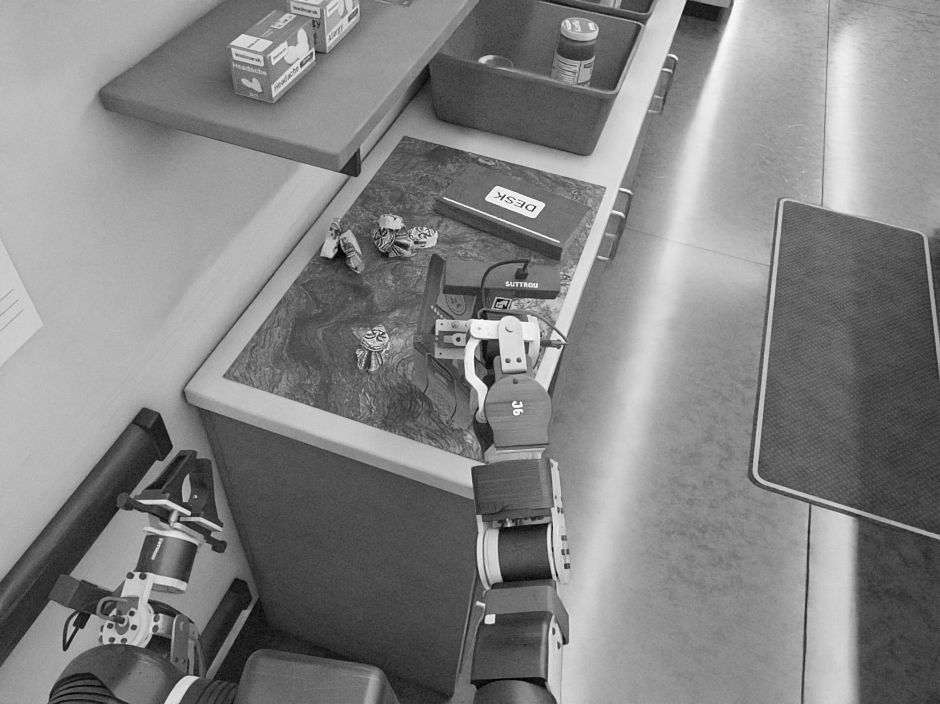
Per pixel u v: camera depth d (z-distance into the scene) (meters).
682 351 2.494
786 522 2.085
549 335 1.219
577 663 1.790
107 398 0.944
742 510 2.102
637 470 2.168
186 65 0.813
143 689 0.552
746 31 4.146
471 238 1.368
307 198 1.329
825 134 3.474
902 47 4.145
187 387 1.103
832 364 2.484
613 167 1.552
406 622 1.495
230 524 1.424
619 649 1.819
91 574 1.024
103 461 0.964
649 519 2.063
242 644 1.673
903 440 2.291
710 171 3.209
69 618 0.763
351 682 0.533
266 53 0.738
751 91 3.698
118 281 0.898
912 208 3.127
